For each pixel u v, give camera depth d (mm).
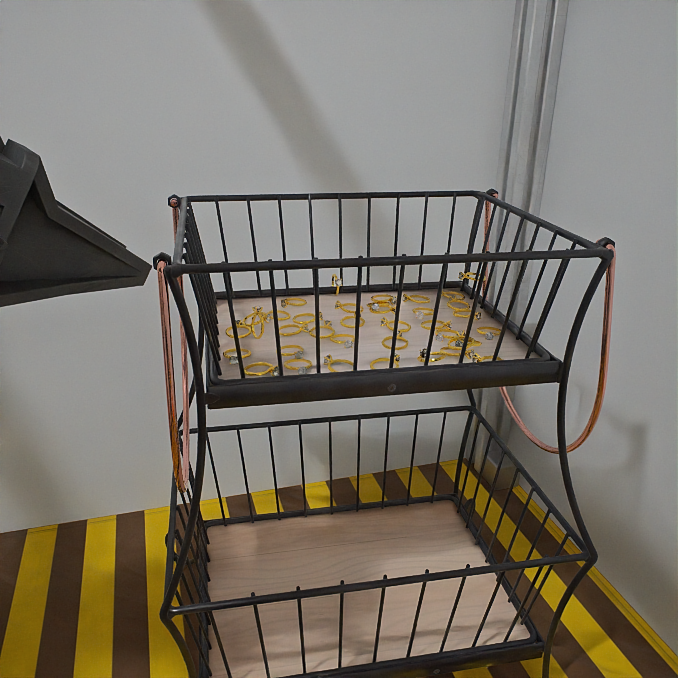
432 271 784
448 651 525
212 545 647
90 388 717
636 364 623
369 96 683
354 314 527
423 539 661
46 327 678
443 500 721
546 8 661
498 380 439
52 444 729
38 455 729
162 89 624
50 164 621
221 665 518
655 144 574
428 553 642
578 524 479
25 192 220
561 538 760
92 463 752
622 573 673
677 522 592
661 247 579
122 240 667
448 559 634
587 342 691
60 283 263
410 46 675
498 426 863
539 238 757
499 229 771
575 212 689
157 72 617
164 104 629
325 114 677
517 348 479
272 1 622
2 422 703
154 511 794
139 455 765
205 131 649
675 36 541
